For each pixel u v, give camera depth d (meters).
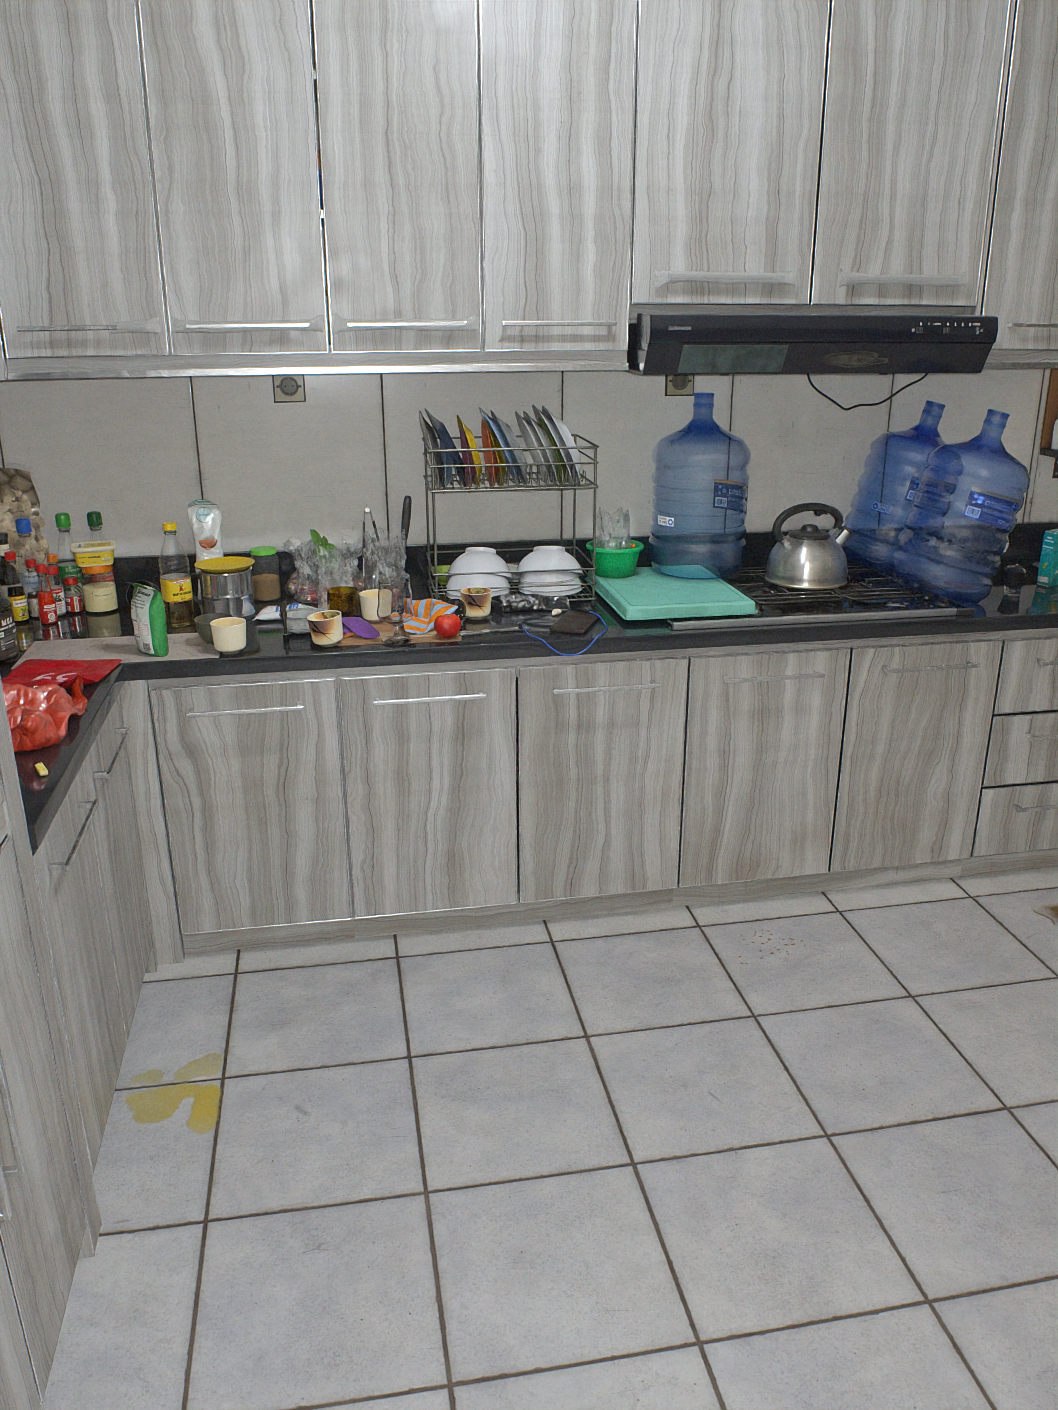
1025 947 2.787
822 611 2.823
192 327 2.450
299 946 2.799
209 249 2.434
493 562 2.900
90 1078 1.973
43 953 1.705
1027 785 3.020
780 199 2.625
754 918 2.926
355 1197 2.000
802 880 3.034
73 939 1.926
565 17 2.407
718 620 2.694
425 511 3.073
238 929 2.722
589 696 2.686
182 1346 1.702
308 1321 1.748
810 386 3.155
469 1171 2.063
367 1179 2.043
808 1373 1.658
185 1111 2.216
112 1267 1.846
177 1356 1.685
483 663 2.626
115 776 2.366
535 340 2.632
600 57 2.448
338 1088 2.285
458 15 2.368
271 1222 1.943
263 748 2.577
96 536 2.931
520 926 2.891
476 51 2.398
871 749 2.886
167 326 2.489
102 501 2.904
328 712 2.576
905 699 2.854
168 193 2.381
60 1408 1.598
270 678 2.542
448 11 2.362
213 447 2.910
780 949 2.784
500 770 2.708
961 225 2.726
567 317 2.628
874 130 2.610
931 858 3.043
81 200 2.354
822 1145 2.124
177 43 2.288
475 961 2.735
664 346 2.581
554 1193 2.011
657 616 2.728
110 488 2.896
